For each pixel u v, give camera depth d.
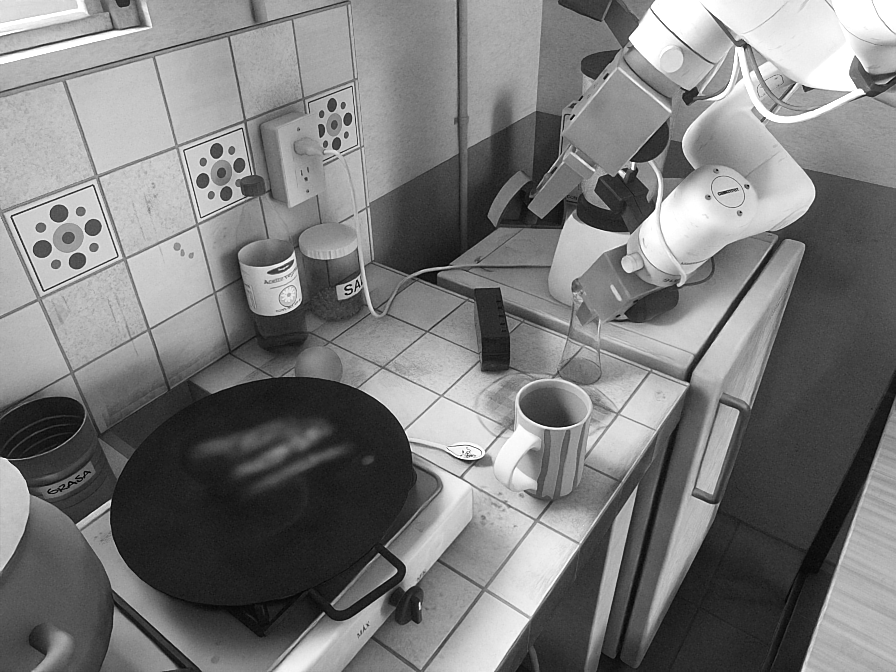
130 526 0.658
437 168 1.330
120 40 0.759
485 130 1.427
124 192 0.815
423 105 1.232
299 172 0.977
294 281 0.978
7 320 0.755
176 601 0.634
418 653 0.664
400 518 0.706
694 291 1.144
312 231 1.074
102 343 0.861
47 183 0.740
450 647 0.669
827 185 1.281
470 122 1.372
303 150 0.947
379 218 1.237
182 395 1.005
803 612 1.431
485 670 0.650
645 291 0.762
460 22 1.222
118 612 0.626
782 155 0.671
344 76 1.040
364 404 0.790
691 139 0.698
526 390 0.790
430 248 1.407
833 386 1.470
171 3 0.792
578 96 1.492
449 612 0.698
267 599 0.591
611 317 0.804
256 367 1.020
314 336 1.077
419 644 0.672
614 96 0.590
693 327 1.064
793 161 0.675
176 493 0.689
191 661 0.582
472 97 1.347
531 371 1.001
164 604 0.632
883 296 1.319
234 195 0.948
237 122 0.912
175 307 0.932
